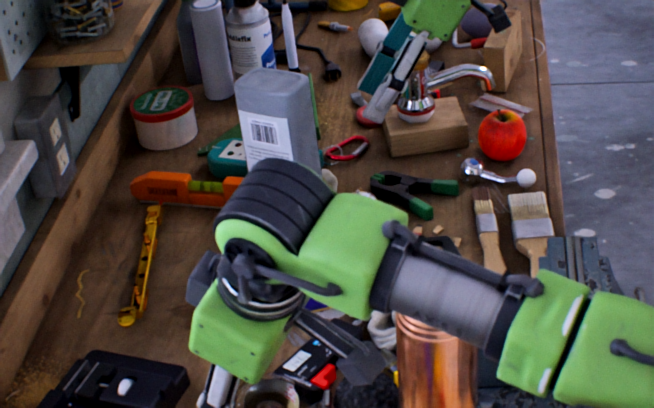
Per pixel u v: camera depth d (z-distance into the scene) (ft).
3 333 4.191
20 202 4.556
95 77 5.452
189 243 4.914
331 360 4.077
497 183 5.015
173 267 4.778
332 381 4.056
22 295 4.380
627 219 9.842
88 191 5.137
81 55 4.535
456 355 3.277
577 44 12.770
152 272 4.764
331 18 6.719
